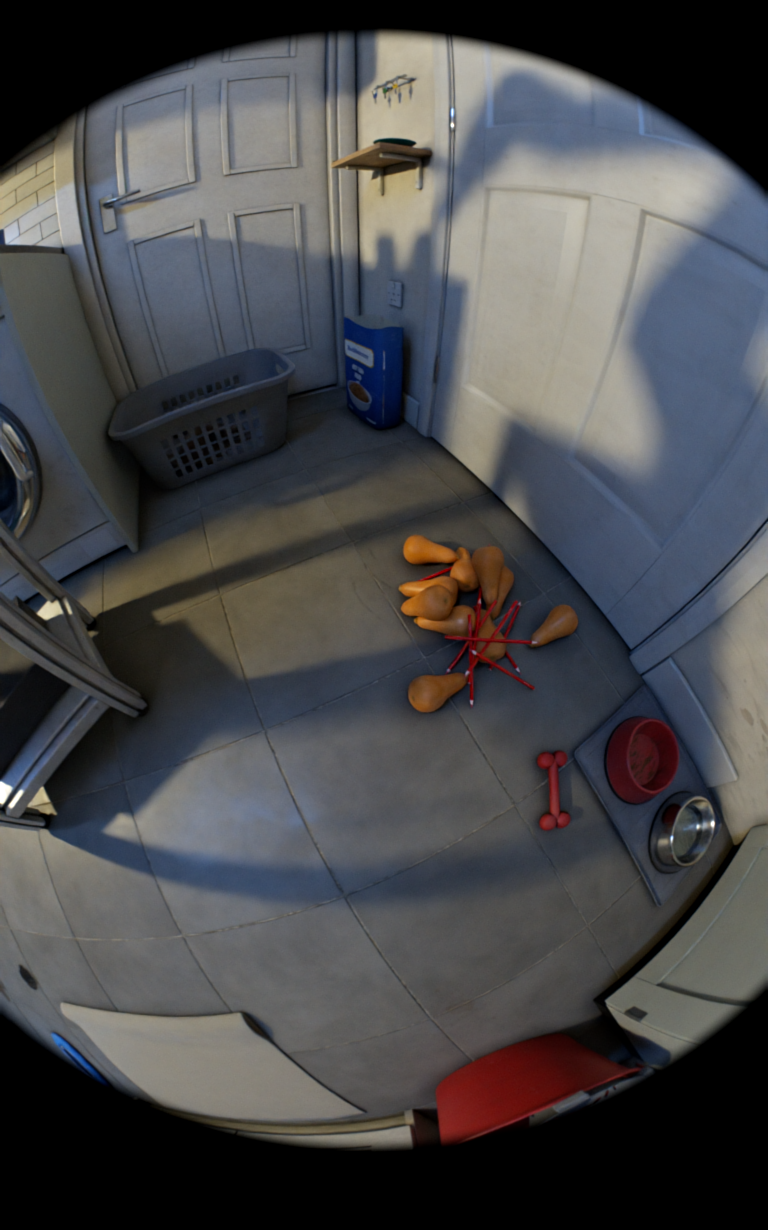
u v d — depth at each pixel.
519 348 0.597
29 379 0.354
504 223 0.400
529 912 0.377
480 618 0.666
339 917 0.394
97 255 0.466
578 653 0.656
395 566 0.784
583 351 0.464
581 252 0.330
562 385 0.551
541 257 0.401
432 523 0.859
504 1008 0.250
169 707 0.596
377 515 0.875
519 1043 0.172
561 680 0.625
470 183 0.365
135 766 0.522
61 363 0.469
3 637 0.269
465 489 0.935
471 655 0.611
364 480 0.954
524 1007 0.243
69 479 0.589
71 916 0.292
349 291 0.972
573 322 0.443
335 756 0.559
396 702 0.613
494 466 0.867
